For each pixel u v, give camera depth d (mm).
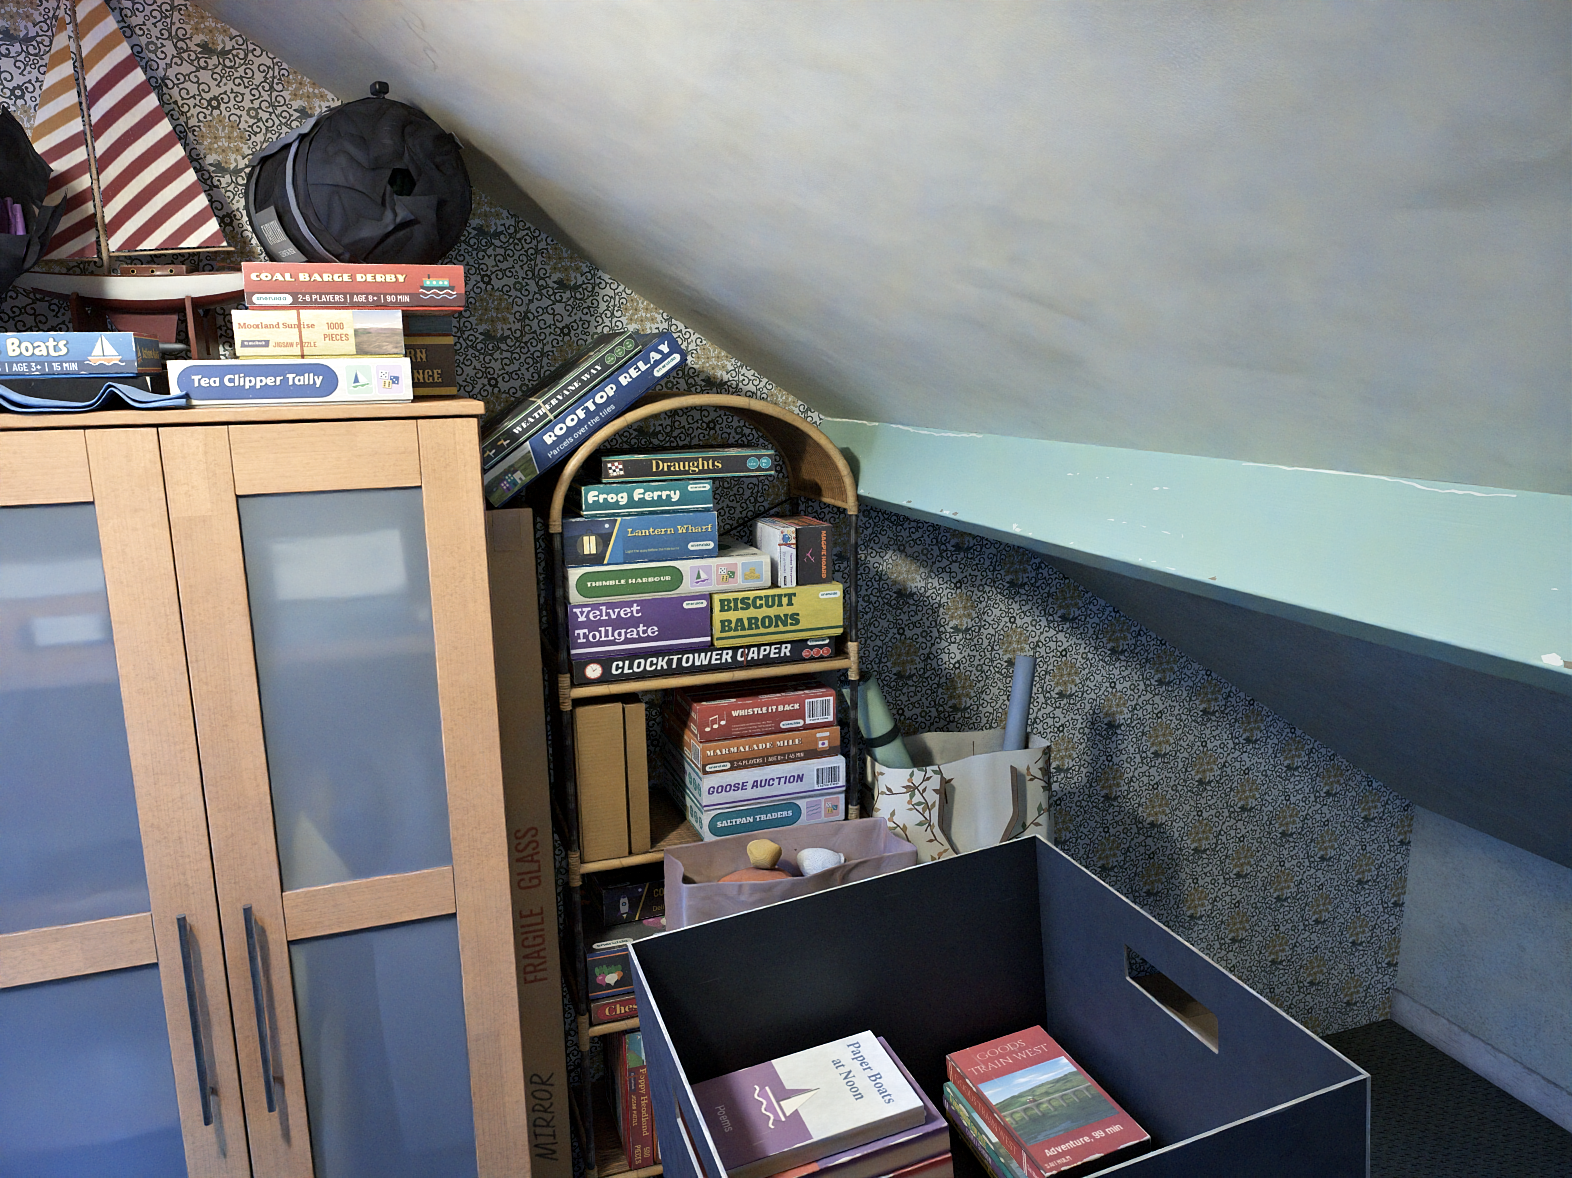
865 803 2236
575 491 1940
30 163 1542
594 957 2040
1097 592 2598
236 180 1906
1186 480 1293
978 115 829
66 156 1728
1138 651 2718
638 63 1080
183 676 1547
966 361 1429
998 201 947
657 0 932
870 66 846
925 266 1185
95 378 1524
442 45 1351
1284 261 794
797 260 1407
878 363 1678
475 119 1589
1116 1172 757
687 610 1972
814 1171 1027
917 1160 1061
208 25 1852
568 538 1885
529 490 2123
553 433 1847
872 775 2211
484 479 1824
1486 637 901
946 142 896
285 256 1752
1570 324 686
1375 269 743
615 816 1997
